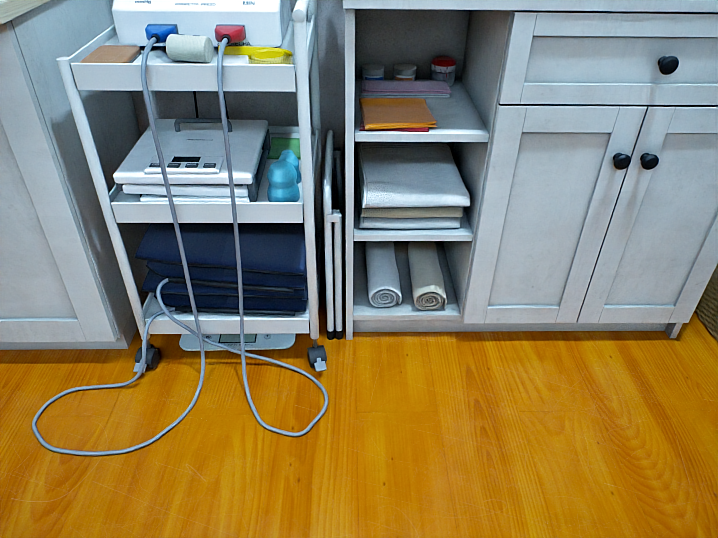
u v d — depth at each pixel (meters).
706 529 1.082
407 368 1.411
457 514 1.100
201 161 1.144
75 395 1.327
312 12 1.290
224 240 1.340
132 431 1.247
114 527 1.069
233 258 1.289
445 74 1.363
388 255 1.531
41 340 1.347
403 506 1.112
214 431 1.250
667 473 1.179
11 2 0.915
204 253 1.287
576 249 1.310
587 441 1.242
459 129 1.170
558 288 1.386
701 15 1.002
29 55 0.984
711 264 1.340
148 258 1.256
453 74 1.375
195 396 1.315
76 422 1.264
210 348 1.423
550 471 1.180
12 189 1.110
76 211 1.155
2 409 1.291
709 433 1.263
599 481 1.162
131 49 1.056
